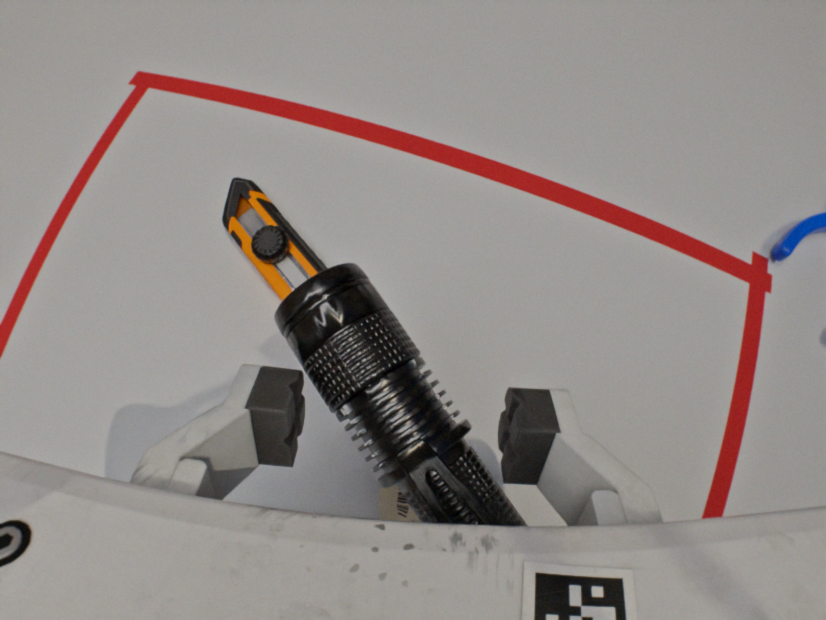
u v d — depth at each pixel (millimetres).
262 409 106
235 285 274
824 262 281
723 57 332
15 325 266
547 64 320
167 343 264
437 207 287
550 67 320
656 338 266
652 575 68
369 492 243
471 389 258
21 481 69
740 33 343
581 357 263
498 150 299
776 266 280
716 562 69
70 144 305
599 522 86
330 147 299
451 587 66
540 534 76
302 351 119
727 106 316
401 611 62
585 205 288
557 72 318
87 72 326
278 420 107
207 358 262
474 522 110
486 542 73
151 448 91
